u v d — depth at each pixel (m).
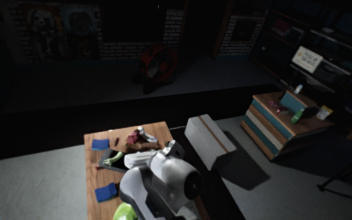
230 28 4.231
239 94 3.615
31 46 3.089
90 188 0.993
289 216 1.966
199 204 1.010
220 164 2.251
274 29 4.352
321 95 3.507
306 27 3.901
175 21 3.675
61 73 3.322
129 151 1.201
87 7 3.014
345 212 2.088
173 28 3.759
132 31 3.510
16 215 1.636
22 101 2.676
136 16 3.361
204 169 2.248
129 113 2.793
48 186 1.855
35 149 2.135
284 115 2.302
